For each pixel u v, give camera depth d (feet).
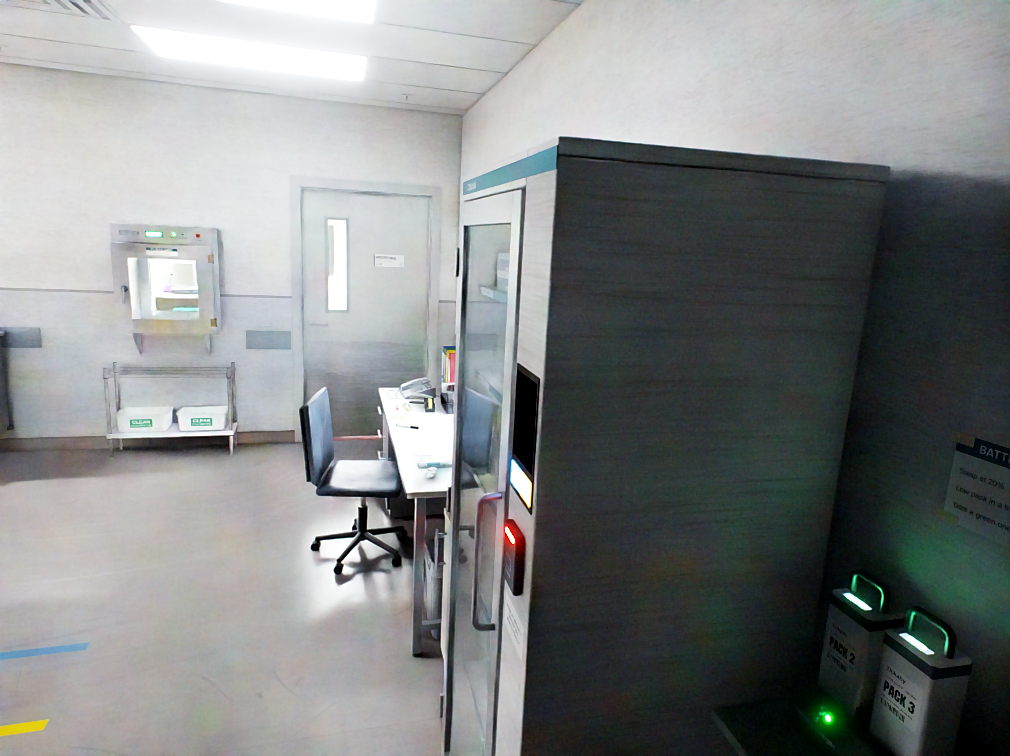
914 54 3.787
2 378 15.424
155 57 13.092
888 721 3.416
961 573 3.508
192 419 16.173
